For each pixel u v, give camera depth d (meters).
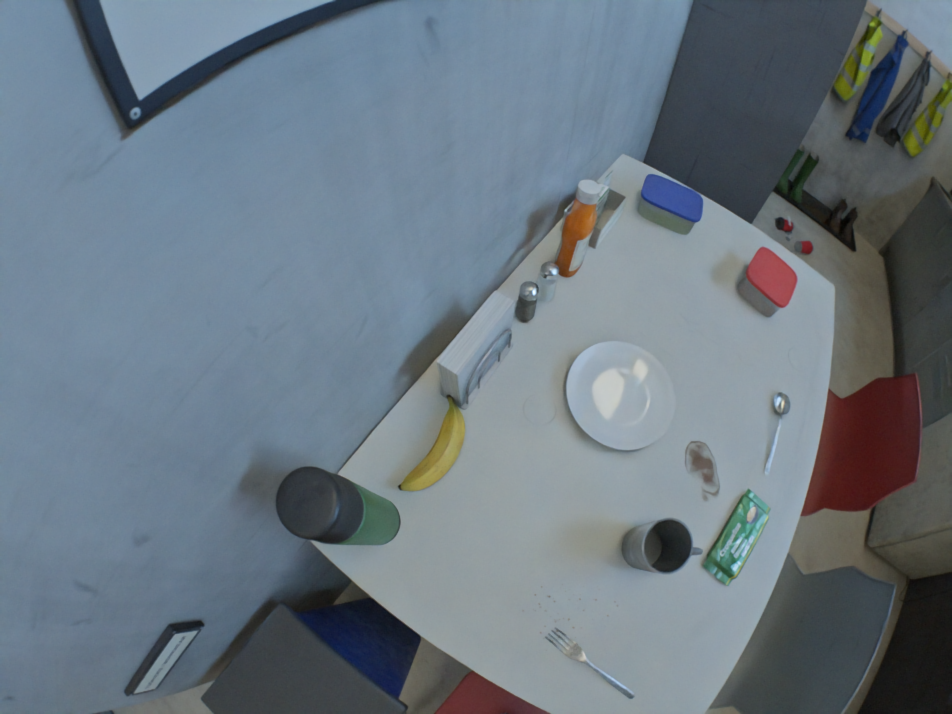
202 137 0.164
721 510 0.543
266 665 0.472
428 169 0.372
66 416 0.147
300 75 0.193
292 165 0.235
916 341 1.291
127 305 0.171
